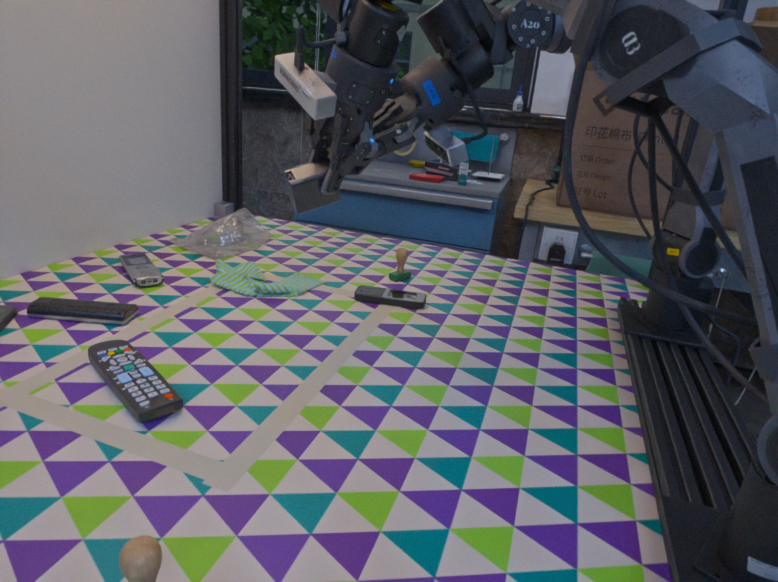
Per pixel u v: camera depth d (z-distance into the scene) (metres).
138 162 1.117
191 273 0.980
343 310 0.874
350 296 0.936
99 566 0.382
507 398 0.654
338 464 0.513
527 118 1.834
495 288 1.042
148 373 0.596
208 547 0.407
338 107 0.607
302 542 0.420
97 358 0.621
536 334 0.847
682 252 0.755
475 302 0.960
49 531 0.407
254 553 0.406
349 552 0.415
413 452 0.540
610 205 1.385
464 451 0.548
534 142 1.912
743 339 1.900
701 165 0.738
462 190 1.607
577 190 1.398
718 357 0.480
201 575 0.383
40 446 0.499
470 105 2.058
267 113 2.193
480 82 0.647
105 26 0.973
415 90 0.626
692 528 0.418
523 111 1.946
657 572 0.419
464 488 0.495
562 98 1.857
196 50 1.217
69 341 0.697
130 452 0.502
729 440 0.551
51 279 0.895
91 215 1.028
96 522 0.420
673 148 0.413
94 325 0.747
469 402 0.639
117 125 1.045
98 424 0.538
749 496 0.359
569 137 0.387
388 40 0.538
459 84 0.635
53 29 0.877
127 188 1.102
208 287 0.920
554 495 0.496
